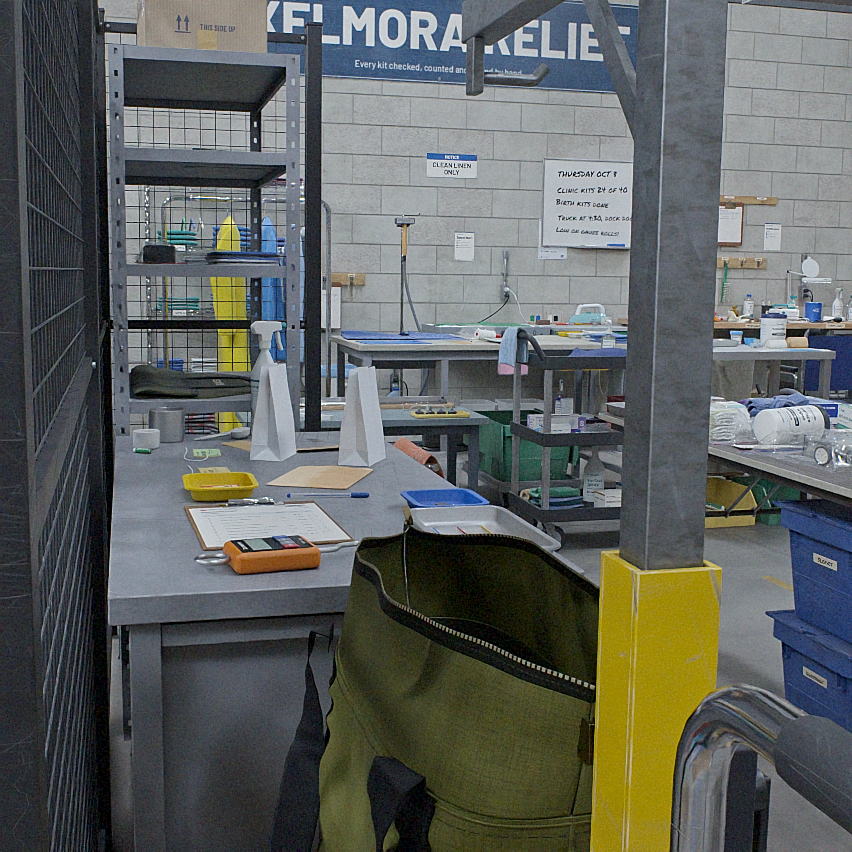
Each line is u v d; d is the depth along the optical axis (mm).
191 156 2792
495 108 7936
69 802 1307
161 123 7391
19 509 578
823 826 2523
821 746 426
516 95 7962
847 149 8670
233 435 2769
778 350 5502
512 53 7908
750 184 8503
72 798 1305
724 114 8380
